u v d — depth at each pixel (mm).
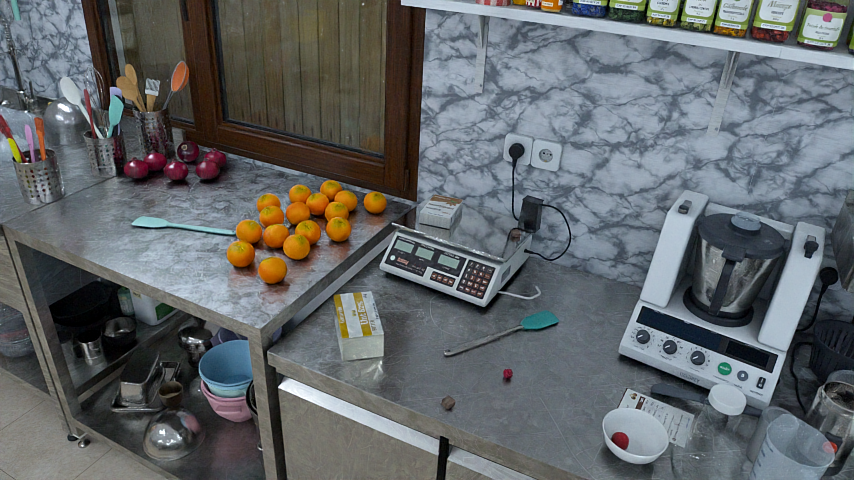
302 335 1417
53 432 2145
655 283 1392
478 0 1361
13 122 2443
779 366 1252
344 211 1747
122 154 1989
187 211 1795
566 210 1693
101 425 1995
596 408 1256
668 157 1508
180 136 2223
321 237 1700
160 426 1896
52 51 2395
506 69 1599
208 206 1830
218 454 1924
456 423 1201
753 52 1154
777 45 1138
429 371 1331
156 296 1458
